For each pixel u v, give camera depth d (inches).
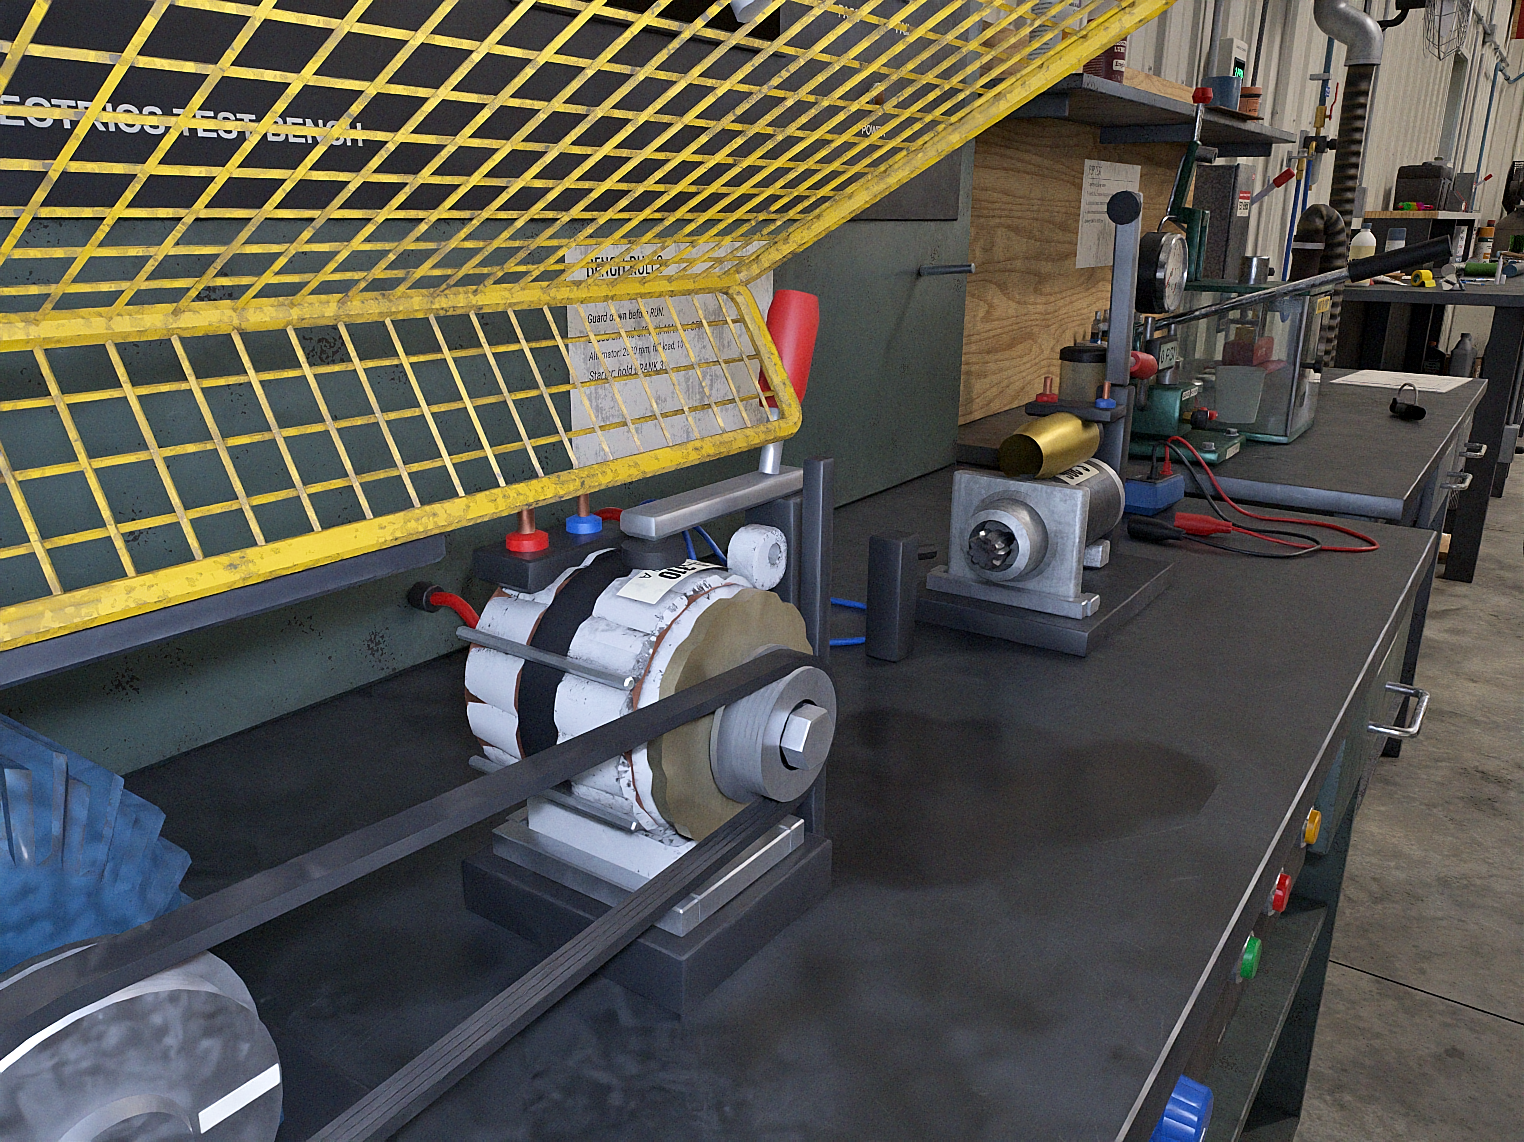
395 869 24.14
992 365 78.39
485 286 15.71
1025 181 77.54
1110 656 36.10
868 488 55.77
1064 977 20.84
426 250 32.18
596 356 38.53
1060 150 81.53
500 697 20.41
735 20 40.89
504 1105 17.77
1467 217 233.13
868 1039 19.24
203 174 10.21
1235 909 22.92
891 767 28.71
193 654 28.58
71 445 25.36
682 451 18.07
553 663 19.45
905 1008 20.00
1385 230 195.58
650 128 38.53
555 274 36.36
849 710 32.04
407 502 33.17
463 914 22.61
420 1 30.44
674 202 40.19
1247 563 45.92
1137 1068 18.62
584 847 21.71
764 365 20.89
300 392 29.73
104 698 26.94
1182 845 25.25
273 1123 11.99
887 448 56.65
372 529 13.50
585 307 37.70
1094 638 36.25
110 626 11.47
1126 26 16.07
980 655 36.12
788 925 22.32
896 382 56.22
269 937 21.85
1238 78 93.63
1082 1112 17.70
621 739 15.88
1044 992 20.43
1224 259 112.05
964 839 25.41
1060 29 15.36
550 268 16.39
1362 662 35.74
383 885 23.57
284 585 13.00
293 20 8.67
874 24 48.69
